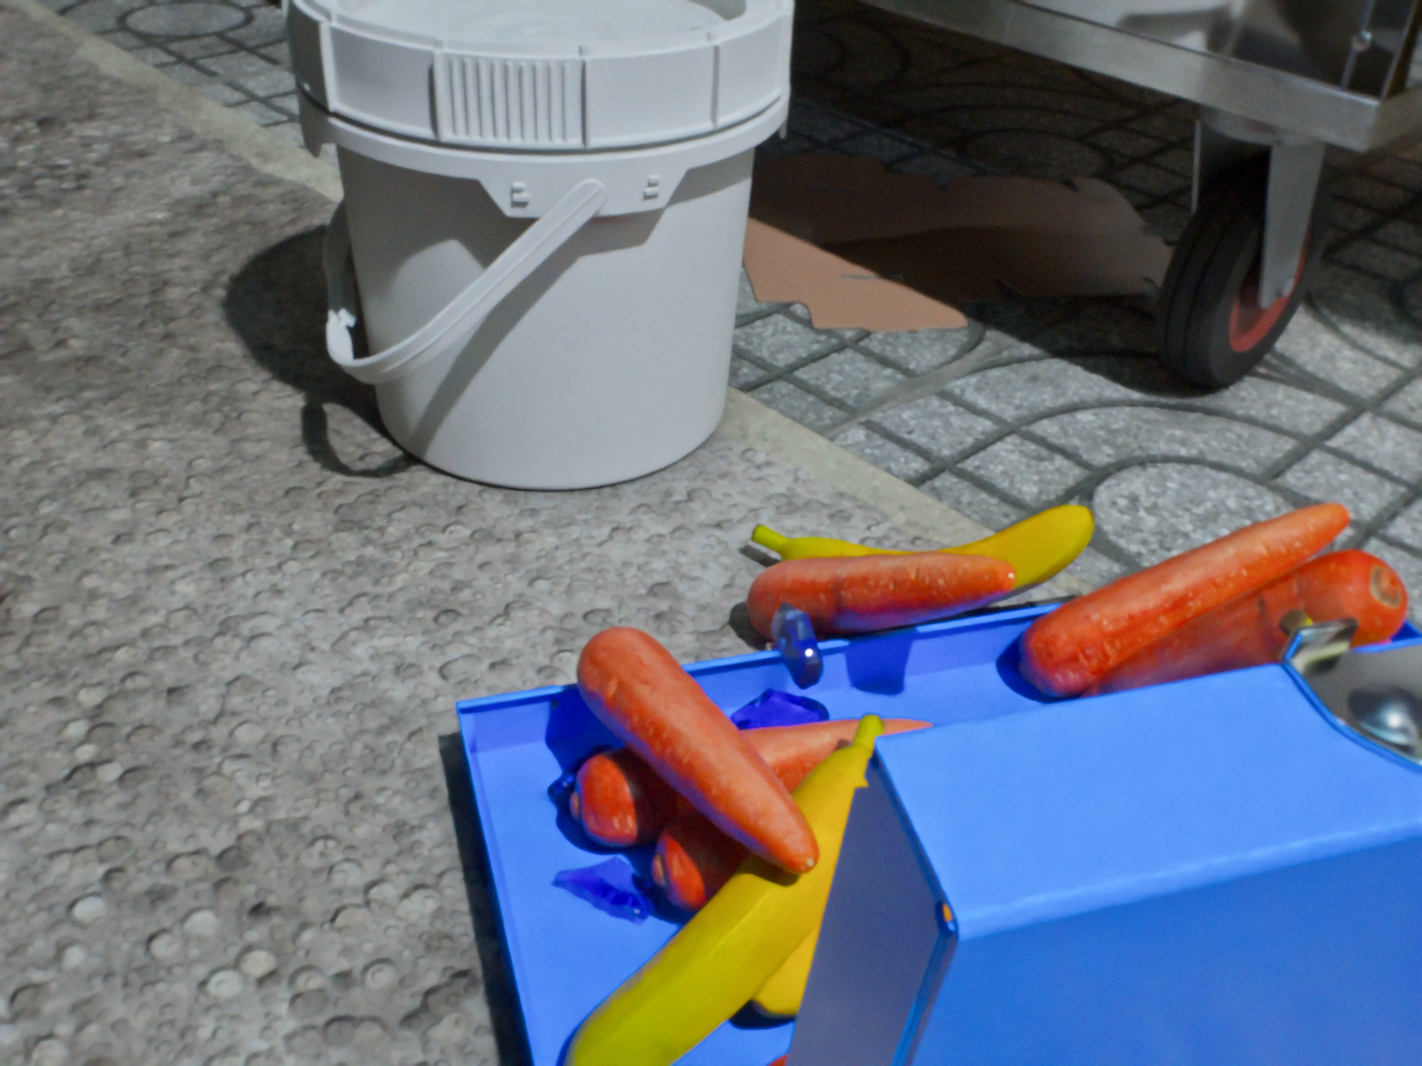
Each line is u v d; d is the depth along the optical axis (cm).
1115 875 9.8
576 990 49.8
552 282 67.9
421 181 65.8
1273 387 89.3
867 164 118.2
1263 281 82.3
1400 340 95.7
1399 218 114.0
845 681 63.5
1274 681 11.3
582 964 50.7
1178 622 61.2
